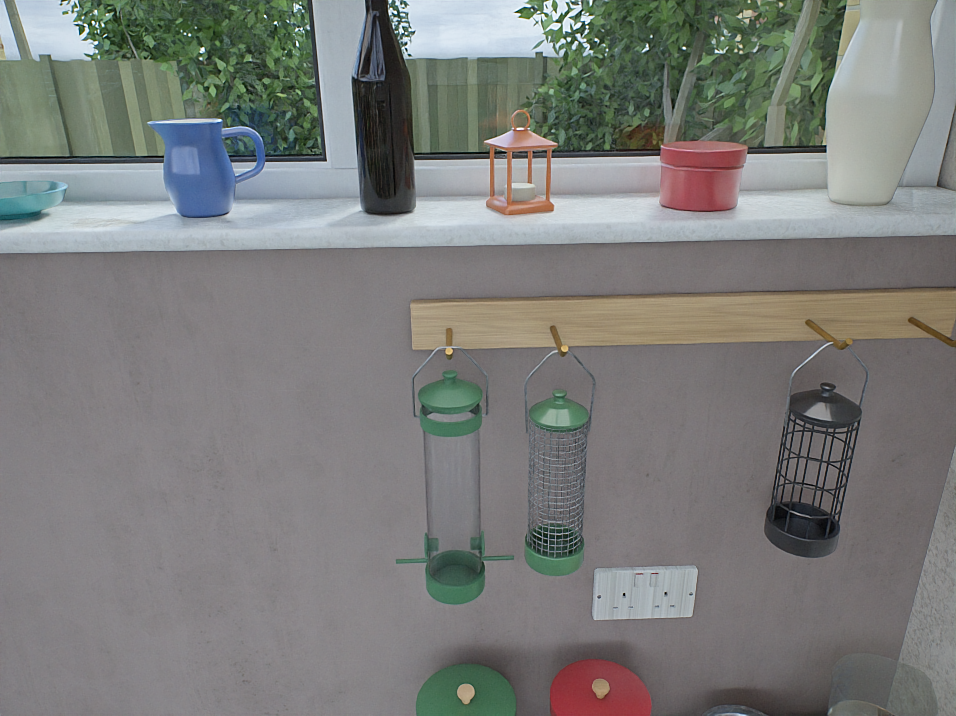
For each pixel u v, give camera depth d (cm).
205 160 84.6
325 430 95.3
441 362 92.3
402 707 114.2
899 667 105.1
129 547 101.0
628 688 101.2
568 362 93.0
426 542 90.9
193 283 87.2
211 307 88.4
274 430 95.0
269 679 111.0
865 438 99.0
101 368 90.8
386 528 101.5
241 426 94.6
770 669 114.2
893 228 84.4
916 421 98.3
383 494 99.4
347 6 90.5
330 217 87.0
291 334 90.1
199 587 104.0
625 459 98.8
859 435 98.8
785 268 89.4
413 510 100.6
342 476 98.1
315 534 101.4
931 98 84.3
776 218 84.3
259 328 89.6
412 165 87.5
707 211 87.6
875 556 106.6
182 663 109.1
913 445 99.7
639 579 105.2
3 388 91.3
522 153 100.2
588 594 107.3
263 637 107.9
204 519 99.8
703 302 88.7
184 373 91.5
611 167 99.2
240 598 105.1
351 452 96.7
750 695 116.1
